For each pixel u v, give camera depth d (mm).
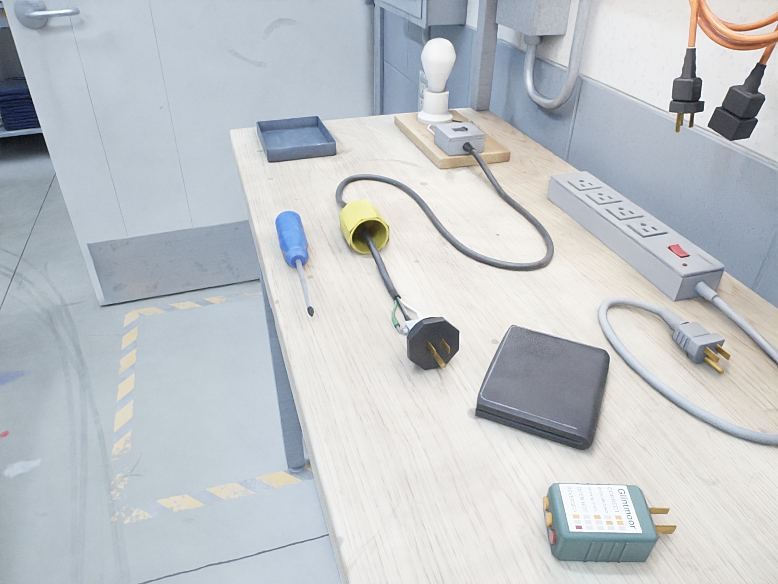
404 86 1671
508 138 979
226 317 2022
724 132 557
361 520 376
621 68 798
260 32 1726
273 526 1350
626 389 479
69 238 2478
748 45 504
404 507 384
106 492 1418
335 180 825
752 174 626
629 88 790
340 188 784
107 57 1627
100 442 1550
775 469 410
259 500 1409
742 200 644
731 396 472
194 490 1429
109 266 1979
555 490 362
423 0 1185
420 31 1483
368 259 647
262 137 908
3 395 1688
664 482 401
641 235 631
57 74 1607
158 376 1769
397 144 948
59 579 1227
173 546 1302
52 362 1814
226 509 1386
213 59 1725
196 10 1636
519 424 436
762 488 396
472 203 768
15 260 2324
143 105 1731
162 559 1275
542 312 568
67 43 1573
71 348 1872
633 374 494
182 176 1892
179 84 1732
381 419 450
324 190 797
